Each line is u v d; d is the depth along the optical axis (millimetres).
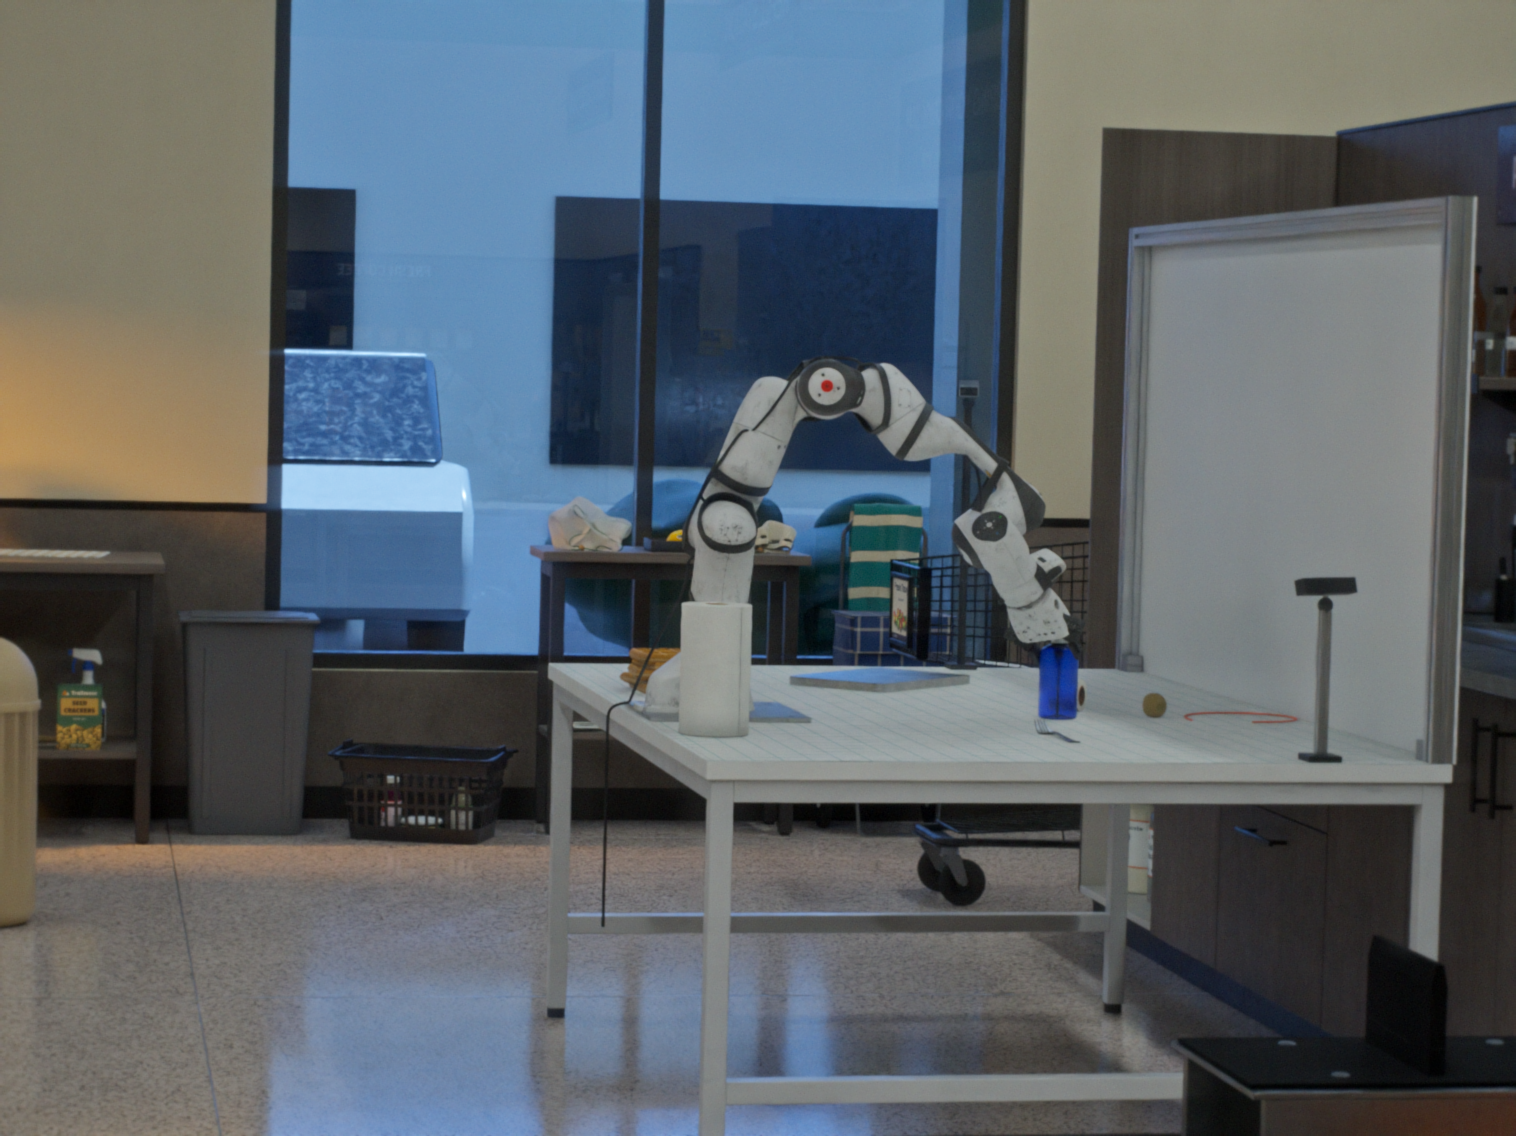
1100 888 9450
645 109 11483
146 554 11049
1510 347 8124
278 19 11259
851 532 11436
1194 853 8468
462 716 11429
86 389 11175
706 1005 6252
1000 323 11707
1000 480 6990
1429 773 6463
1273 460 7418
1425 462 6618
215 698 10891
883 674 7803
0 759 9052
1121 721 7097
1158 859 8749
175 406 11224
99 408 11185
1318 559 7153
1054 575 6974
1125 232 9424
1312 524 7189
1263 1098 1942
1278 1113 1945
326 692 11352
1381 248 6847
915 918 8219
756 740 6565
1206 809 8384
